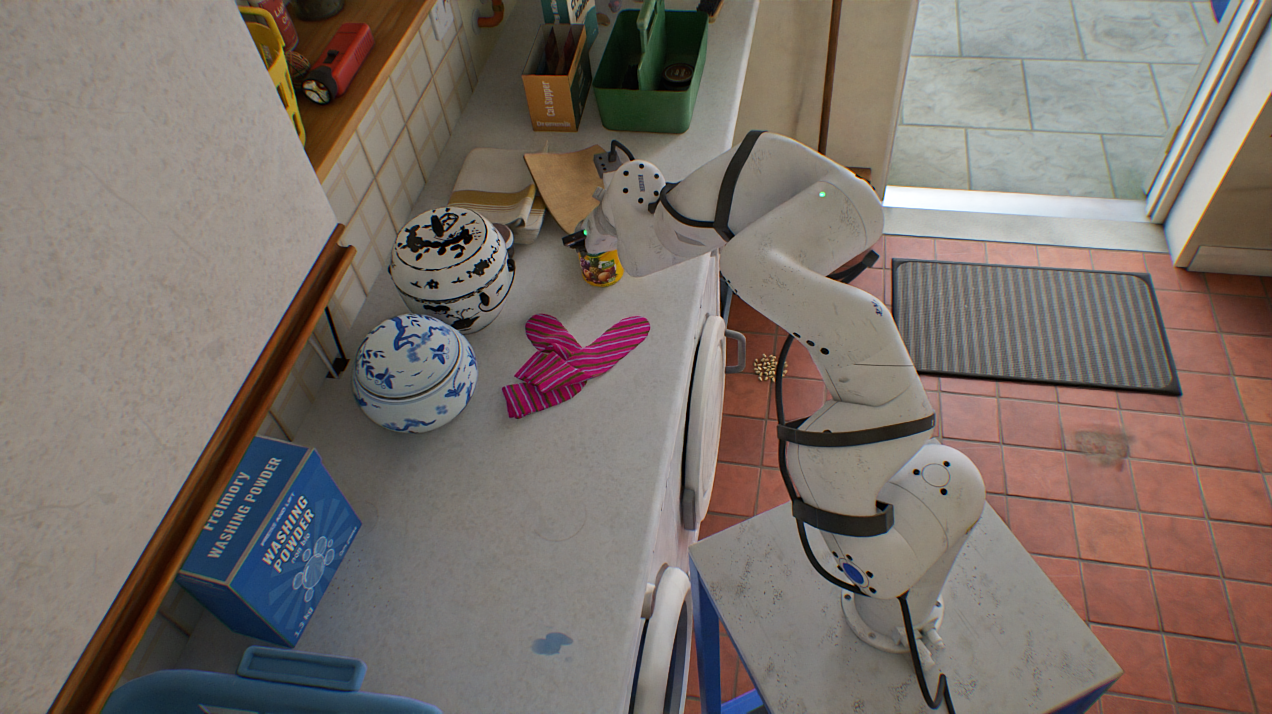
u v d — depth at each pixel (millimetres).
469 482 1301
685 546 1900
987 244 2796
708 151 1757
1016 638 1071
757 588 1136
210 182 672
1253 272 2624
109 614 610
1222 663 1932
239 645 1166
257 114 721
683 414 1646
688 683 1987
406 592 1197
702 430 1693
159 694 900
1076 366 2460
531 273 1573
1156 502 2186
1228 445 2274
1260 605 2007
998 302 2631
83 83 550
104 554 603
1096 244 2760
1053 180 2965
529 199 1609
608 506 1258
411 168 1689
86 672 592
